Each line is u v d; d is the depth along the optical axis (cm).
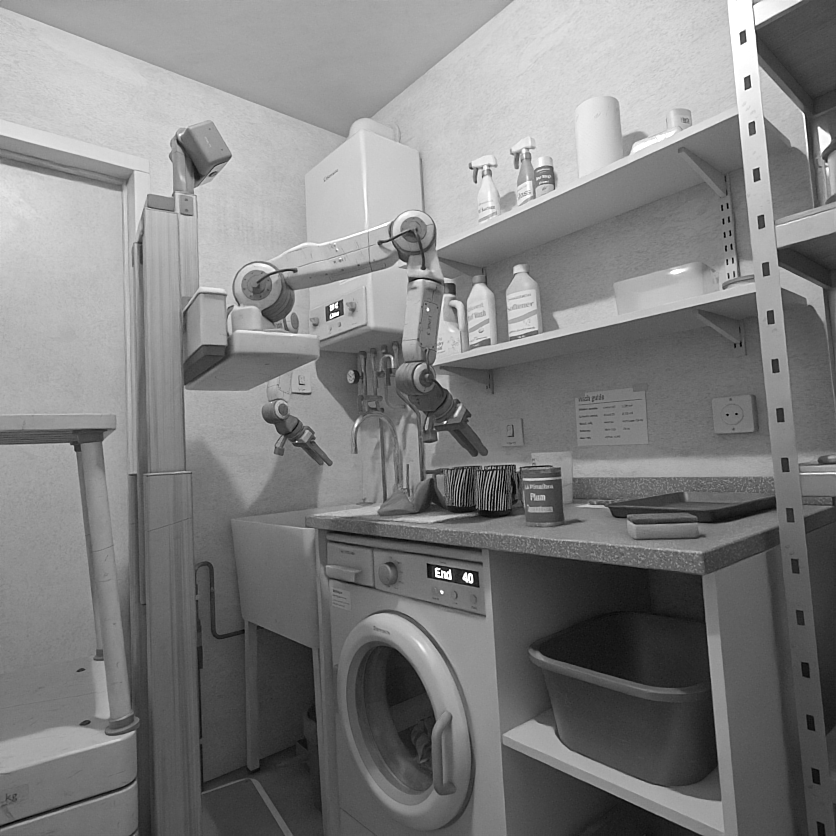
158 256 114.6
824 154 97.2
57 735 94.4
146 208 114.2
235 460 207.1
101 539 95.2
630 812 123.8
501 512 126.4
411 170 207.2
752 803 78.9
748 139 91.0
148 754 127.3
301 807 173.8
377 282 192.4
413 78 215.4
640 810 126.1
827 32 98.0
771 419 88.5
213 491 201.0
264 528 179.0
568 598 123.6
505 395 182.9
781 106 123.9
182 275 125.9
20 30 175.0
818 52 103.0
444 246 168.0
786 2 87.2
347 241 116.0
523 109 177.6
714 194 134.4
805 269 103.7
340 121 240.3
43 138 174.7
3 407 172.2
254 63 202.5
